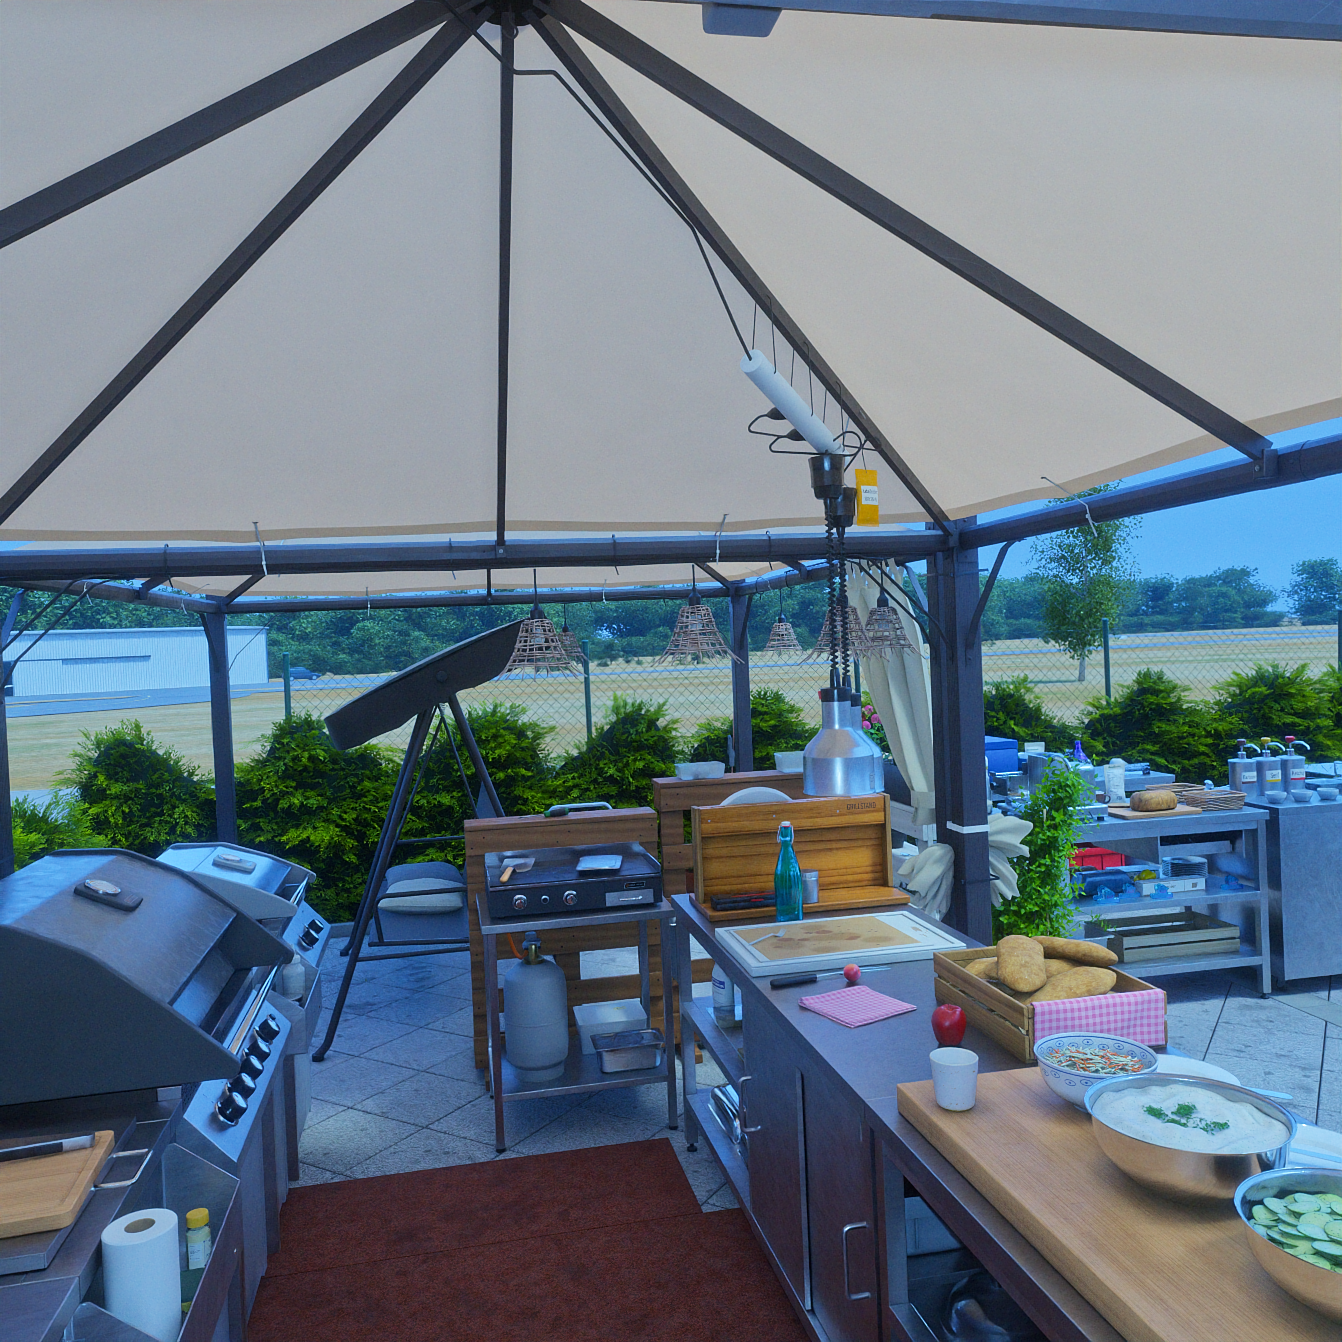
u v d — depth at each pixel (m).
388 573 6.174
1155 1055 1.909
